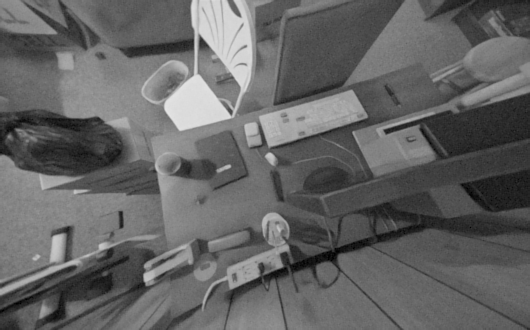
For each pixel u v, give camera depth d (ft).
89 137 1.892
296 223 1.868
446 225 2.262
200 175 1.967
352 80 5.315
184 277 1.712
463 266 1.581
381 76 2.403
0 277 3.842
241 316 1.654
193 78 3.435
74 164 1.927
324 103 2.196
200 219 1.844
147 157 2.391
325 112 2.152
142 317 2.438
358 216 1.915
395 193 0.814
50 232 4.012
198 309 2.033
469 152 0.929
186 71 4.705
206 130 2.115
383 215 1.930
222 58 2.784
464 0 5.785
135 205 4.164
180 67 4.690
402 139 1.637
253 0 4.642
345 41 2.060
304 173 2.018
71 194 4.202
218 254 1.766
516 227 2.038
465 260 1.644
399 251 1.905
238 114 4.892
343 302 1.436
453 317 1.210
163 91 4.815
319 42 1.954
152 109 4.823
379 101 2.305
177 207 1.869
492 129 1.627
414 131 1.660
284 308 1.555
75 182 2.192
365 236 1.866
